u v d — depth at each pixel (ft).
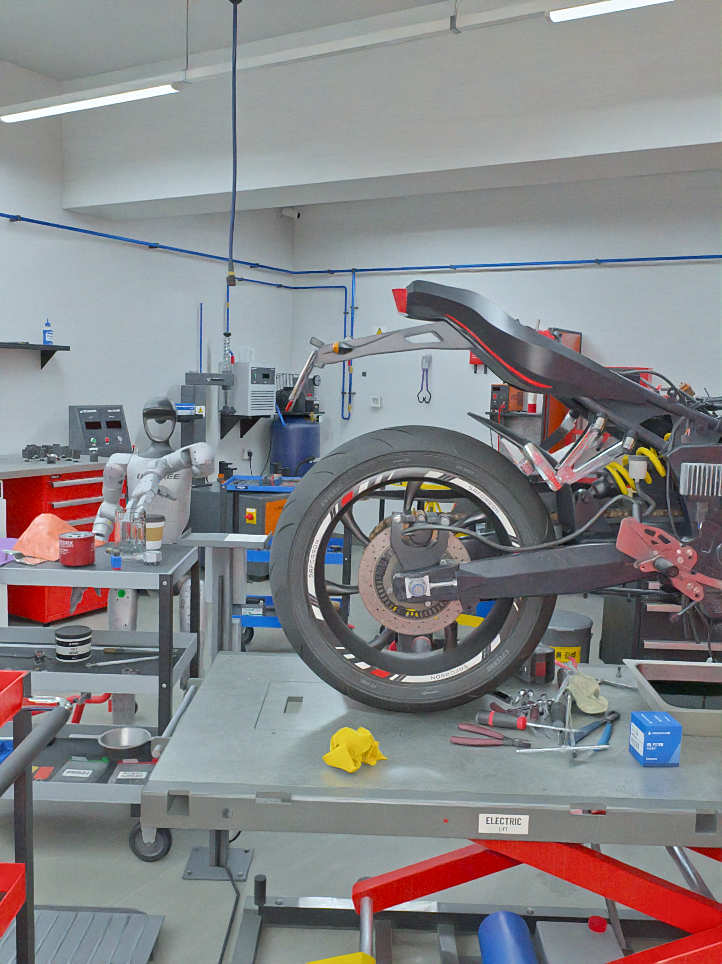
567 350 5.631
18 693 4.634
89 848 8.455
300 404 22.853
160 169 16.009
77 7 13.554
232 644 8.083
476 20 10.204
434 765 5.394
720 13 10.998
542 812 4.942
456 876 7.236
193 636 9.246
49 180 17.114
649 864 8.494
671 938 7.298
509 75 12.472
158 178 16.052
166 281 20.073
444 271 21.812
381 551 5.896
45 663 8.631
